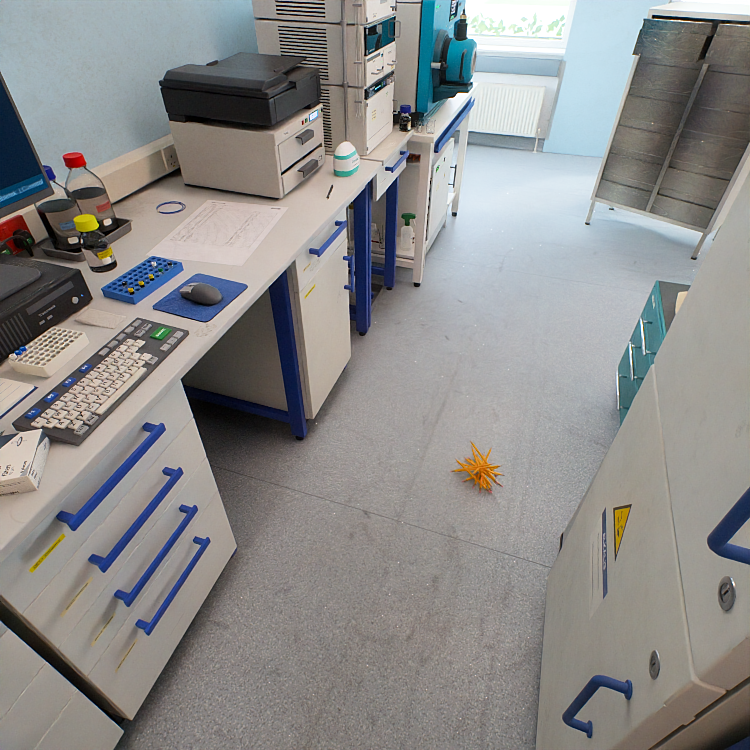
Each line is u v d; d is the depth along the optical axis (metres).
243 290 1.323
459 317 2.817
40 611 0.911
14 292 1.133
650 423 0.919
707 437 0.673
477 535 1.792
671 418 0.820
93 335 1.175
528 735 1.355
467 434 2.154
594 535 1.128
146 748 1.331
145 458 1.088
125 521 1.073
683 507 0.697
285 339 1.765
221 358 1.998
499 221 3.765
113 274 1.384
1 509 0.823
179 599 1.359
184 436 1.208
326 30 1.883
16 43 1.359
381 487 1.944
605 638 0.902
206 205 1.737
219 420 2.208
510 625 1.562
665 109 3.051
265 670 1.465
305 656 1.492
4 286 1.135
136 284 1.307
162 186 1.861
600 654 0.911
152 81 1.809
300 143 1.801
